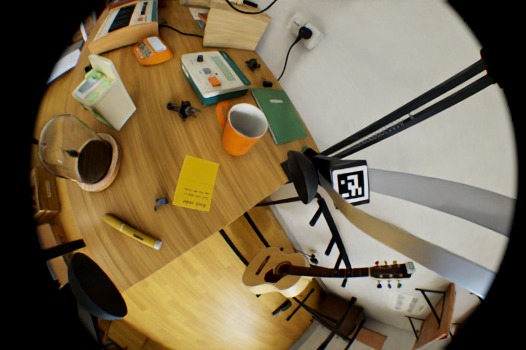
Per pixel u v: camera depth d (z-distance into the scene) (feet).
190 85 0.786
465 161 0.355
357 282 2.149
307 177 0.213
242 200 0.861
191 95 0.783
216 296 2.195
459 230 0.435
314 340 2.529
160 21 0.590
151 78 0.598
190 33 0.826
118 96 0.337
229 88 0.810
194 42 0.846
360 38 0.600
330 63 0.927
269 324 2.559
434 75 0.346
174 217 0.598
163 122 0.646
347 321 2.185
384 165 1.022
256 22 0.867
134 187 0.492
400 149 0.837
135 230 0.427
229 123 0.595
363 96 0.890
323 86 1.121
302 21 0.736
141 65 0.536
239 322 2.186
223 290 2.338
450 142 0.441
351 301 1.489
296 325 2.985
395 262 1.031
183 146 0.707
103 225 0.322
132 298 1.067
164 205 0.580
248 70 1.167
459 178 0.427
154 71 0.610
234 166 0.881
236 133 0.611
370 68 0.707
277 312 2.806
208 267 2.350
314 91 1.226
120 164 0.448
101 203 0.341
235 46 1.108
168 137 0.657
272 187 1.016
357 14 0.463
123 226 0.382
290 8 0.748
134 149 0.517
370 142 0.533
